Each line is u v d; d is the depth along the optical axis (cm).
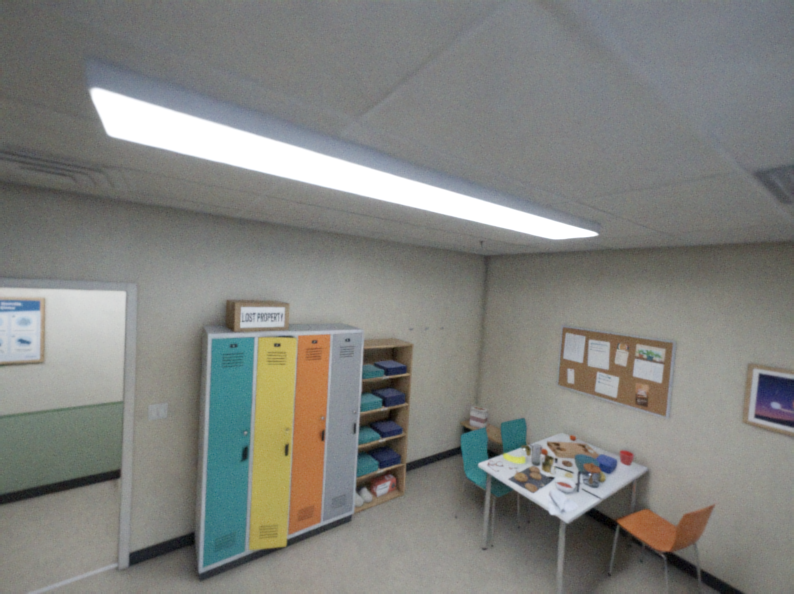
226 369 243.7
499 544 299.0
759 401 249.0
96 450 349.4
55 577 245.2
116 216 237.3
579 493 257.6
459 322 438.6
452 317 430.7
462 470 415.1
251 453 258.1
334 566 265.6
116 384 354.3
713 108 83.4
